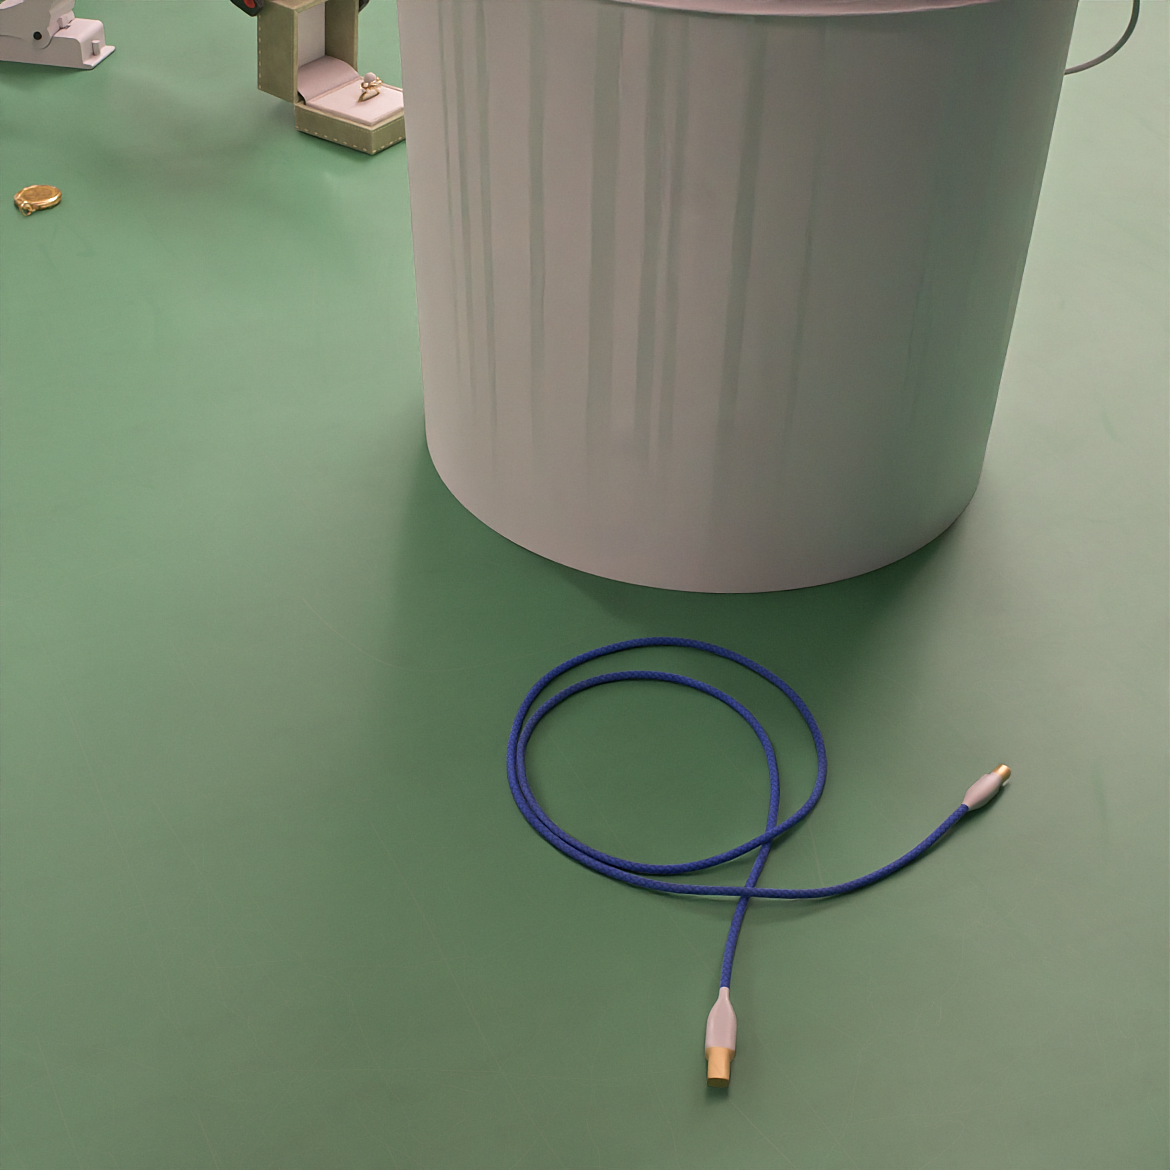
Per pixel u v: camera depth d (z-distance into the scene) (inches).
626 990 26.57
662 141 28.46
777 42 27.27
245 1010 26.12
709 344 30.50
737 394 31.05
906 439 32.63
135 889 27.83
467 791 29.62
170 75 50.99
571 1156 24.36
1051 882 28.30
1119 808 29.56
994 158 30.01
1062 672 32.12
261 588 33.47
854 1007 26.39
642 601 33.41
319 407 38.05
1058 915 27.78
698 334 30.41
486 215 30.96
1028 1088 25.30
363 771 29.92
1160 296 42.50
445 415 34.86
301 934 27.25
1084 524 35.50
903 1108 25.03
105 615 32.80
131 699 31.11
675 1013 26.26
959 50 28.12
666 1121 24.83
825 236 29.37
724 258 29.51
